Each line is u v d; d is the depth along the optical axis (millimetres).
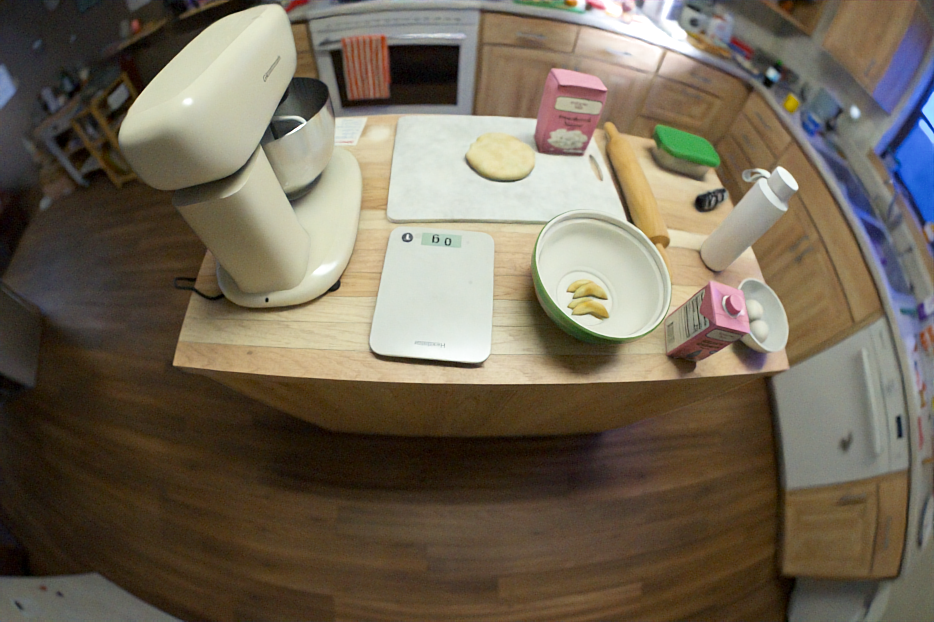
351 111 1634
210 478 1172
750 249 584
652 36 1123
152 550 987
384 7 1104
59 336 1376
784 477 1133
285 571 1043
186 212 310
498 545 1129
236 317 492
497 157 597
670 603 975
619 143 609
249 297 472
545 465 1257
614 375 469
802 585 805
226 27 266
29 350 1216
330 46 1265
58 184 1784
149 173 231
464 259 519
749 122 1276
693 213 611
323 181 560
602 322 489
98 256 1628
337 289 514
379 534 1136
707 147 625
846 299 829
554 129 576
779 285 1246
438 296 493
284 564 1056
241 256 396
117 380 1306
